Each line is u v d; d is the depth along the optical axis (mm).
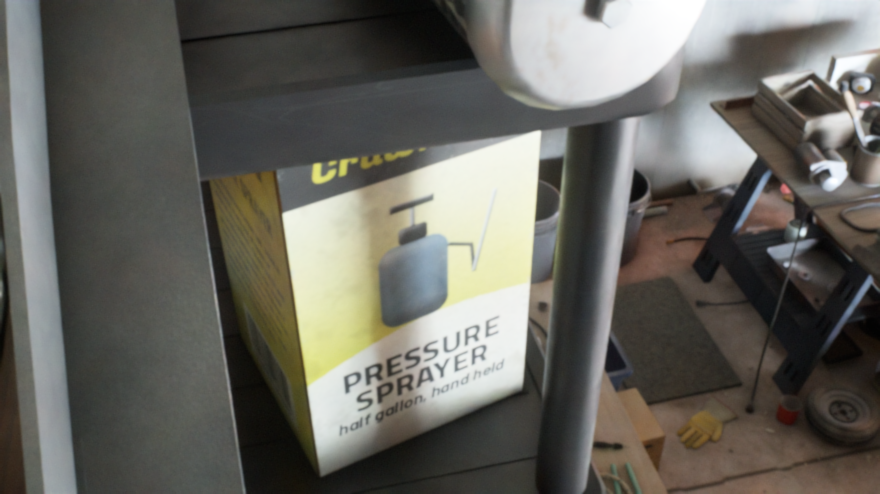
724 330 3830
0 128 378
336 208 647
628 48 431
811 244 3789
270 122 481
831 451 3368
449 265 733
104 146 447
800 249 3788
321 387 745
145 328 415
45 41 474
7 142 376
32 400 347
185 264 427
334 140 496
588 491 790
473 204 706
